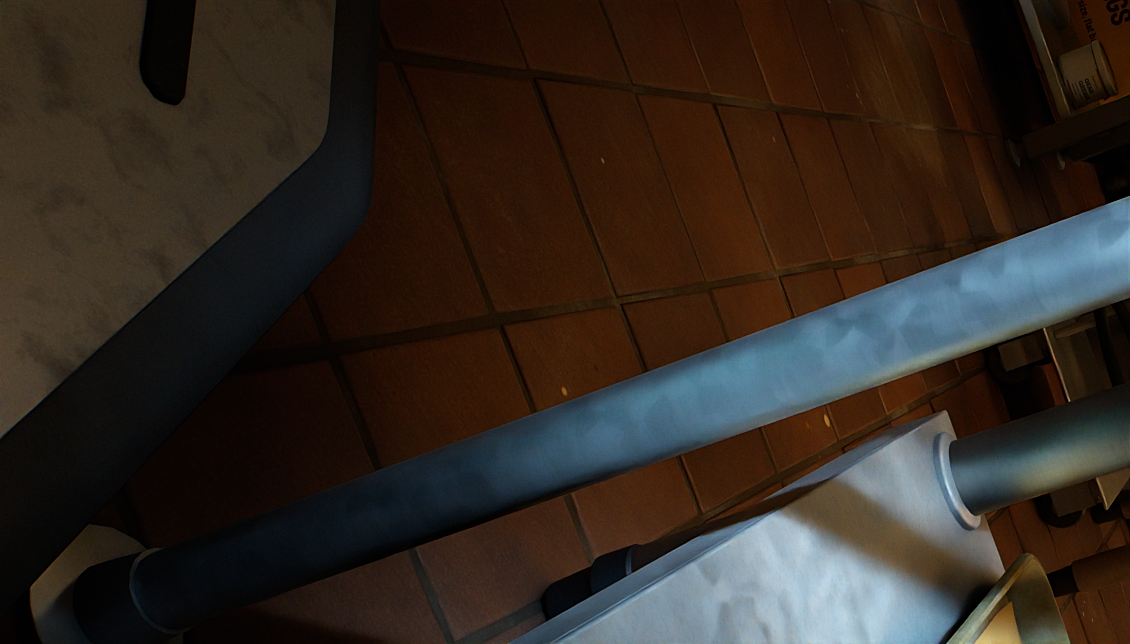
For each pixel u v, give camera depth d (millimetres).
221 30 332
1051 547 2003
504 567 834
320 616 687
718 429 508
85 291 275
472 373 861
